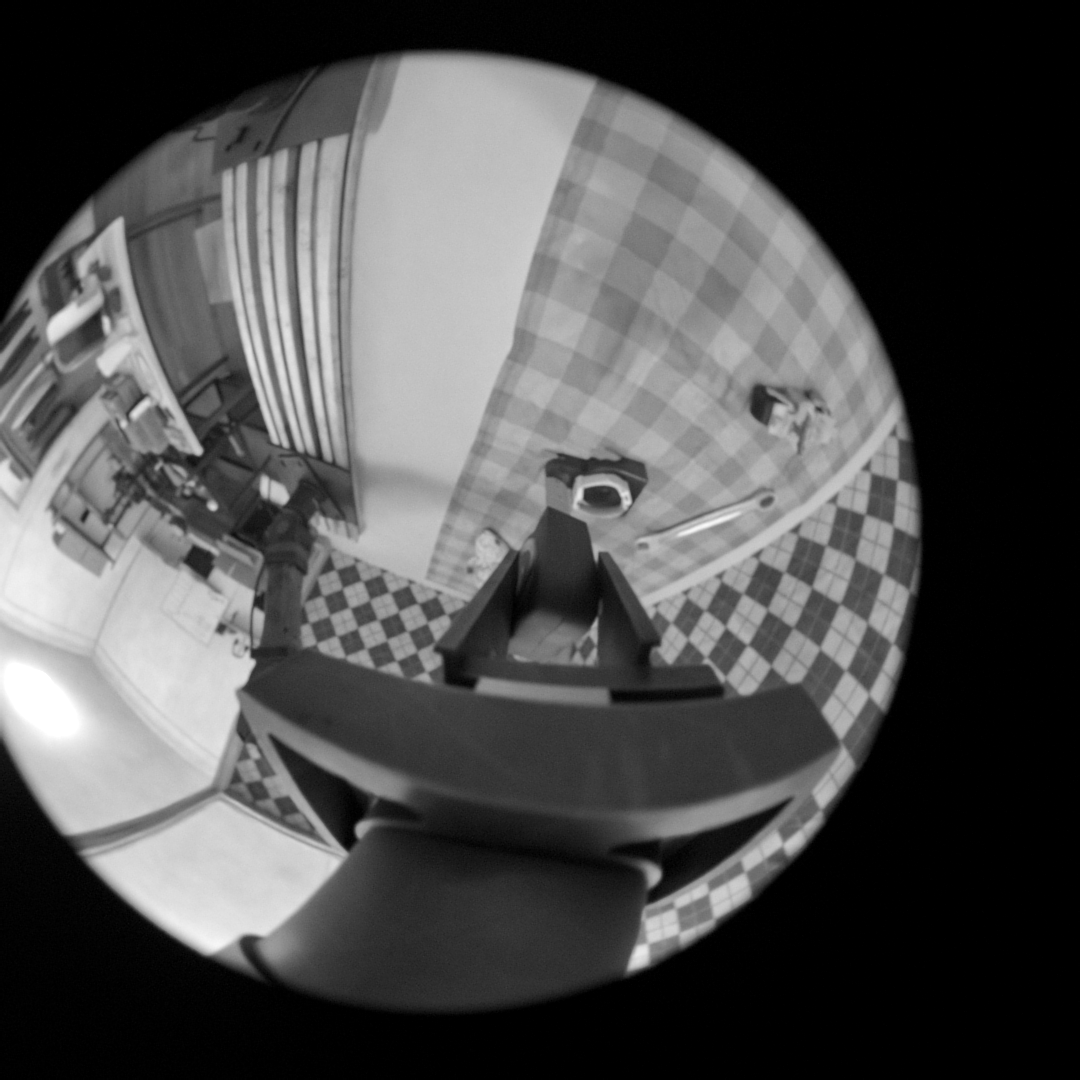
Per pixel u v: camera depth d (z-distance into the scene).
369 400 0.381
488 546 0.547
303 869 1.051
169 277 0.833
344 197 0.138
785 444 0.171
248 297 0.227
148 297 0.939
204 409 1.989
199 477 1.147
